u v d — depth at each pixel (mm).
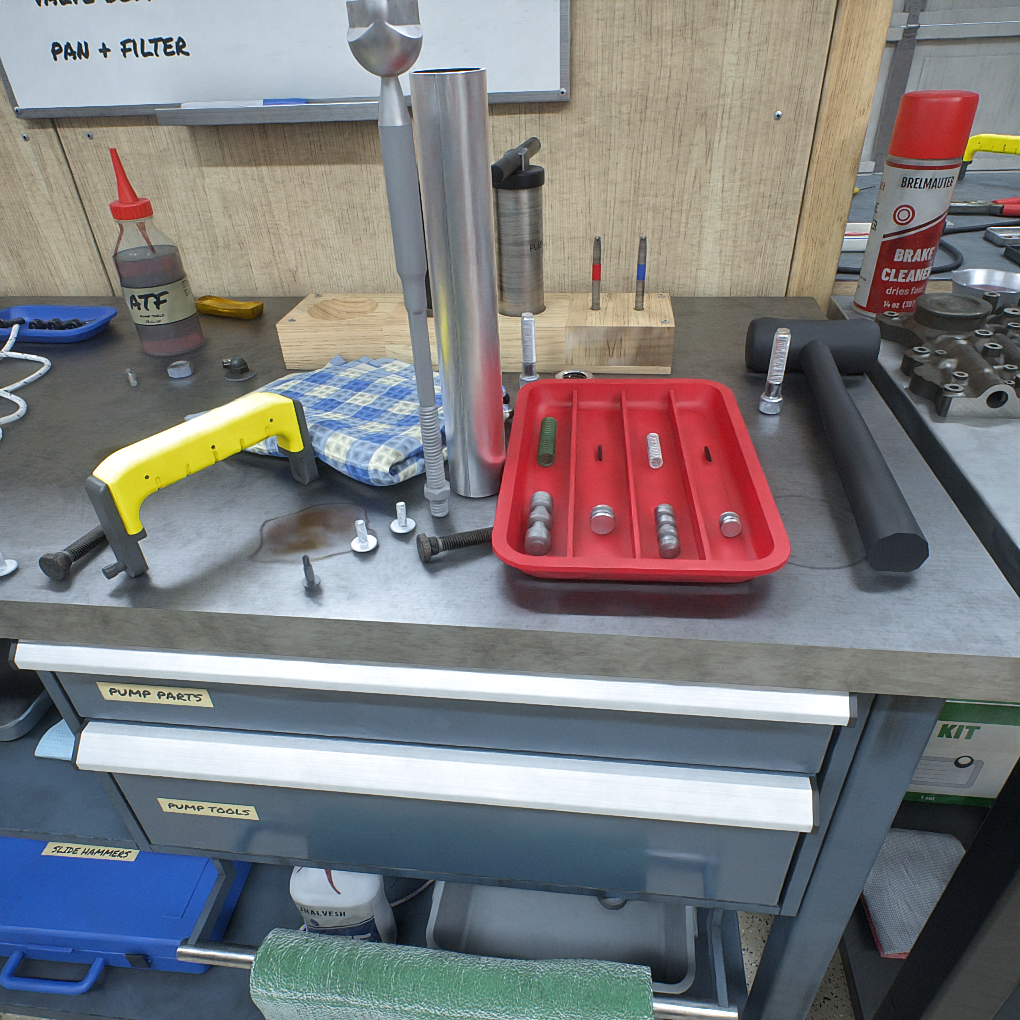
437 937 826
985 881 509
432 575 430
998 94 2983
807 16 684
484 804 525
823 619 387
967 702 958
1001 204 1075
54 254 910
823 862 518
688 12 693
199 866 938
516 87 733
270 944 573
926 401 591
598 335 642
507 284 653
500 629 391
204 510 499
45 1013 902
